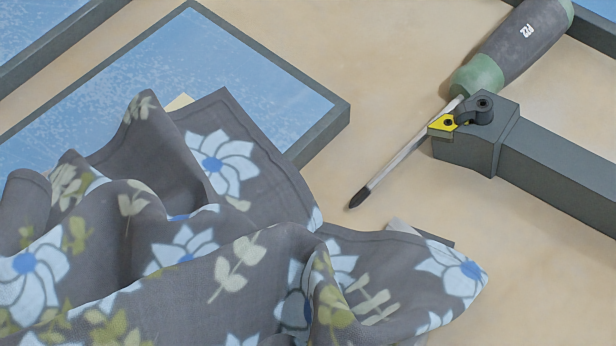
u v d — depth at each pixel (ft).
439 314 1.347
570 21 1.865
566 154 1.606
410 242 1.522
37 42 1.806
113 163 1.594
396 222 1.575
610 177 1.574
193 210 1.478
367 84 1.829
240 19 1.947
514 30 1.794
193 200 1.479
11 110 1.758
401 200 1.639
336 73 1.847
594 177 1.573
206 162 1.605
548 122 1.771
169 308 1.301
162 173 1.527
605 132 1.760
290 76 1.760
